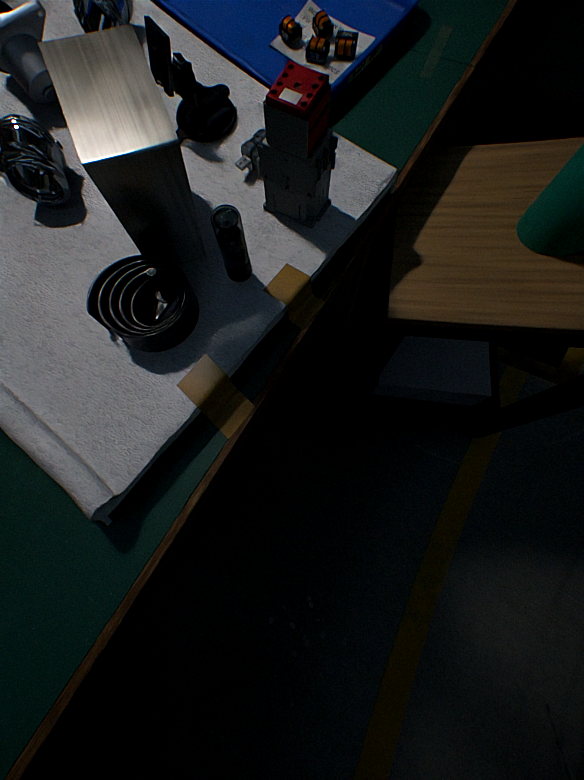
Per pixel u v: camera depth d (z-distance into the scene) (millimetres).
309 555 1015
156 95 319
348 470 1087
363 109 536
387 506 1048
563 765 883
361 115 533
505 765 882
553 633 947
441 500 1048
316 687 927
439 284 515
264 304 400
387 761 886
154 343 364
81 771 915
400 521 1034
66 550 356
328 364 1211
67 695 321
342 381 1187
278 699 924
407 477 1073
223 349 384
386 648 944
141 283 384
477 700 912
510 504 1039
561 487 1051
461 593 975
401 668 931
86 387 375
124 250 434
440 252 533
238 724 915
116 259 431
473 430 1043
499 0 576
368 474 1080
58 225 449
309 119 328
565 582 979
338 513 1047
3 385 379
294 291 403
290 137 347
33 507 371
